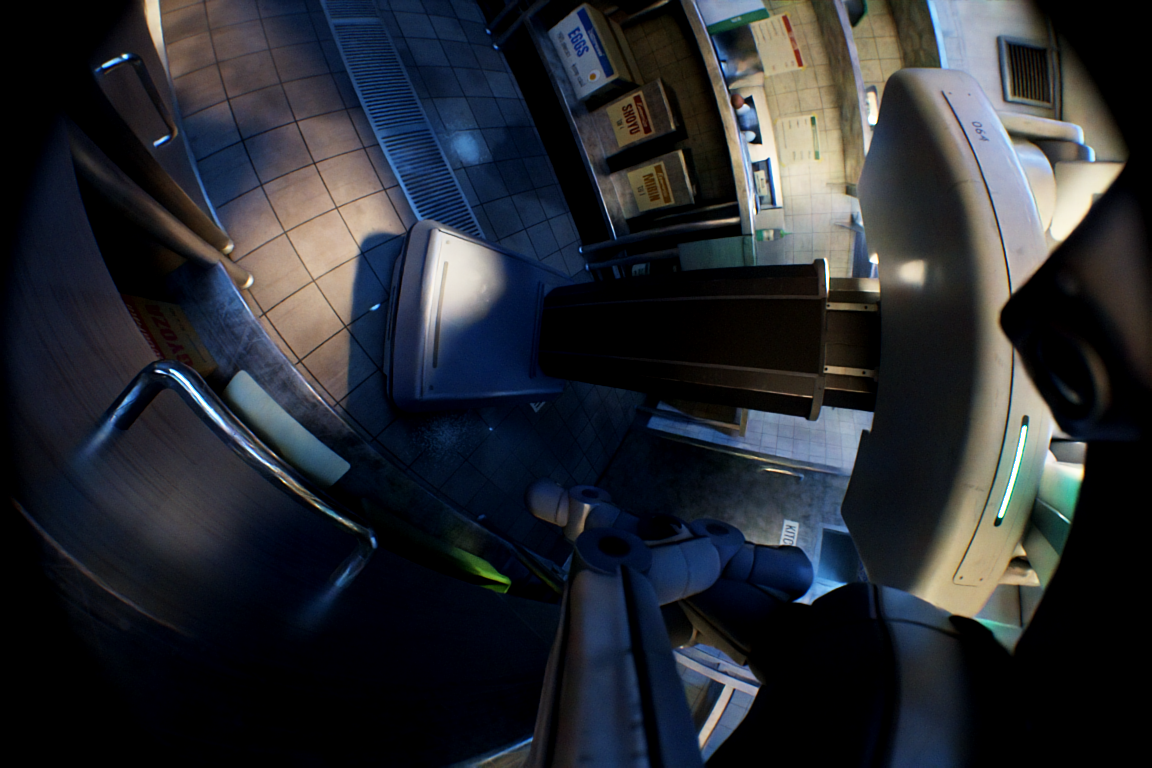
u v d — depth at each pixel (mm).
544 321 697
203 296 173
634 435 1752
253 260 323
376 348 596
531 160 915
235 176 233
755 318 364
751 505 1066
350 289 524
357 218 501
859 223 718
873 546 151
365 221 520
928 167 83
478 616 143
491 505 935
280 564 52
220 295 197
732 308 389
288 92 244
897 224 161
